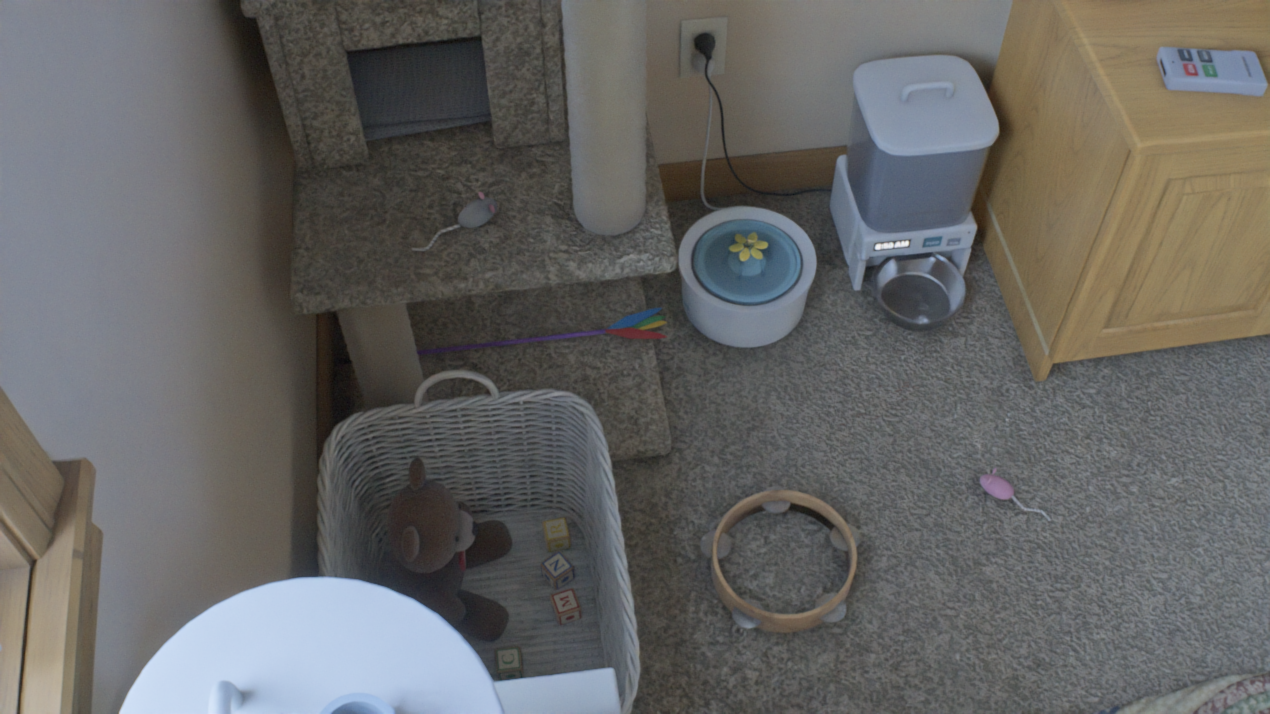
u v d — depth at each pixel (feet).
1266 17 5.478
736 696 5.564
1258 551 5.942
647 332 6.543
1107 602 5.804
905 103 6.194
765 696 5.563
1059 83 5.779
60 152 2.906
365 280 5.043
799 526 6.058
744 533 6.038
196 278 4.102
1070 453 6.282
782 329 6.596
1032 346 6.513
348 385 6.529
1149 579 5.869
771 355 6.638
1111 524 6.045
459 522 5.341
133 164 3.508
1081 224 5.745
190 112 4.239
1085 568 5.910
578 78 4.540
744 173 7.157
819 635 5.731
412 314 6.650
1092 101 5.463
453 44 5.774
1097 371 6.572
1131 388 6.508
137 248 3.470
